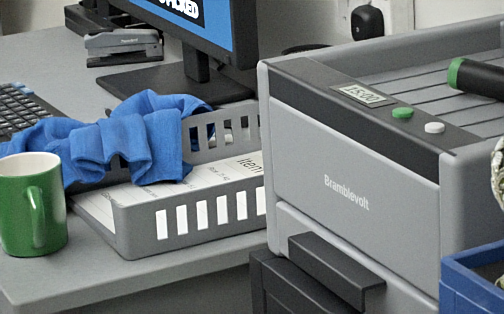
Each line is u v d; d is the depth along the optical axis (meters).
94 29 2.382
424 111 1.223
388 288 1.244
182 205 1.535
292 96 1.354
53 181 1.543
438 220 1.148
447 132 1.166
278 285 1.427
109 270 1.513
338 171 1.292
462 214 1.122
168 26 2.078
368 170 1.239
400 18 1.775
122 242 1.525
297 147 1.361
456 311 0.960
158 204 1.521
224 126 1.935
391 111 1.228
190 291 1.582
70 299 1.474
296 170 1.374
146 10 2.148
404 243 1.206
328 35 2.009
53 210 1.551
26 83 2.215
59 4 3.144
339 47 1.435
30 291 1.474
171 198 1.526
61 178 1.559
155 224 1.527
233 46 1.878
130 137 1.726
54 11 3.189
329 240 1.334
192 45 2.011
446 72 1.434
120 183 1.751
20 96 2.088
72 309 1.505
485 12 1.640
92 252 1.562
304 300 1.377
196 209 1.544
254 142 1.832
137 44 2.273
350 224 1.291
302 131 1.344
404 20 1.778
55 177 1.545
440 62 1.469
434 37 1.467
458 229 1.126
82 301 1.481
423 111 1.222
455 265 0.954
